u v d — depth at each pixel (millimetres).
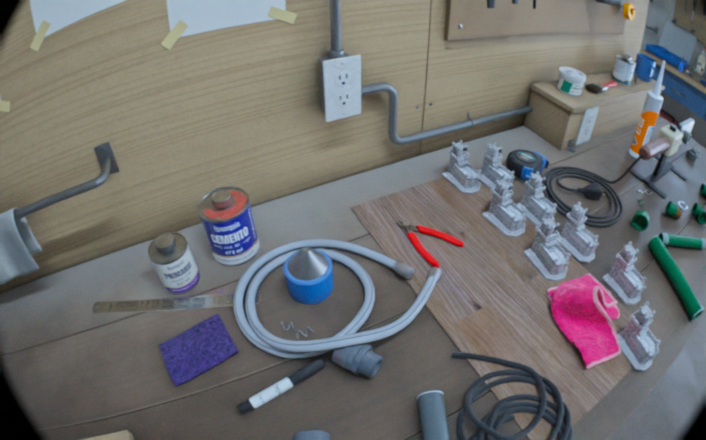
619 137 1032
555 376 490
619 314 551
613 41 1059
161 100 587
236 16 568
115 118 560
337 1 600
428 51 780
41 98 467
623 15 947
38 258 602
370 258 673
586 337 516
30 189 530
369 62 734
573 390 469
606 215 748
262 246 702
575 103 886
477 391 480
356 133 819
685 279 566
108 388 464
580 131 942
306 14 622
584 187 800
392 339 558
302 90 705
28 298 570
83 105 517
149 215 693
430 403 447
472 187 810
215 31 567
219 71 610
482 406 470
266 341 524
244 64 624
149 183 658
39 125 487
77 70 481
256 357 531
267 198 807
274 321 581
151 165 641
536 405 452
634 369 480
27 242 532
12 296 566
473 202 789
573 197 806
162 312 582
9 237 467
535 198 734
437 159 913
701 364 1240
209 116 647
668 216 752
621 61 1001
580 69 1053
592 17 923
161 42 533
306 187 839
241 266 665
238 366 518
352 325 545
